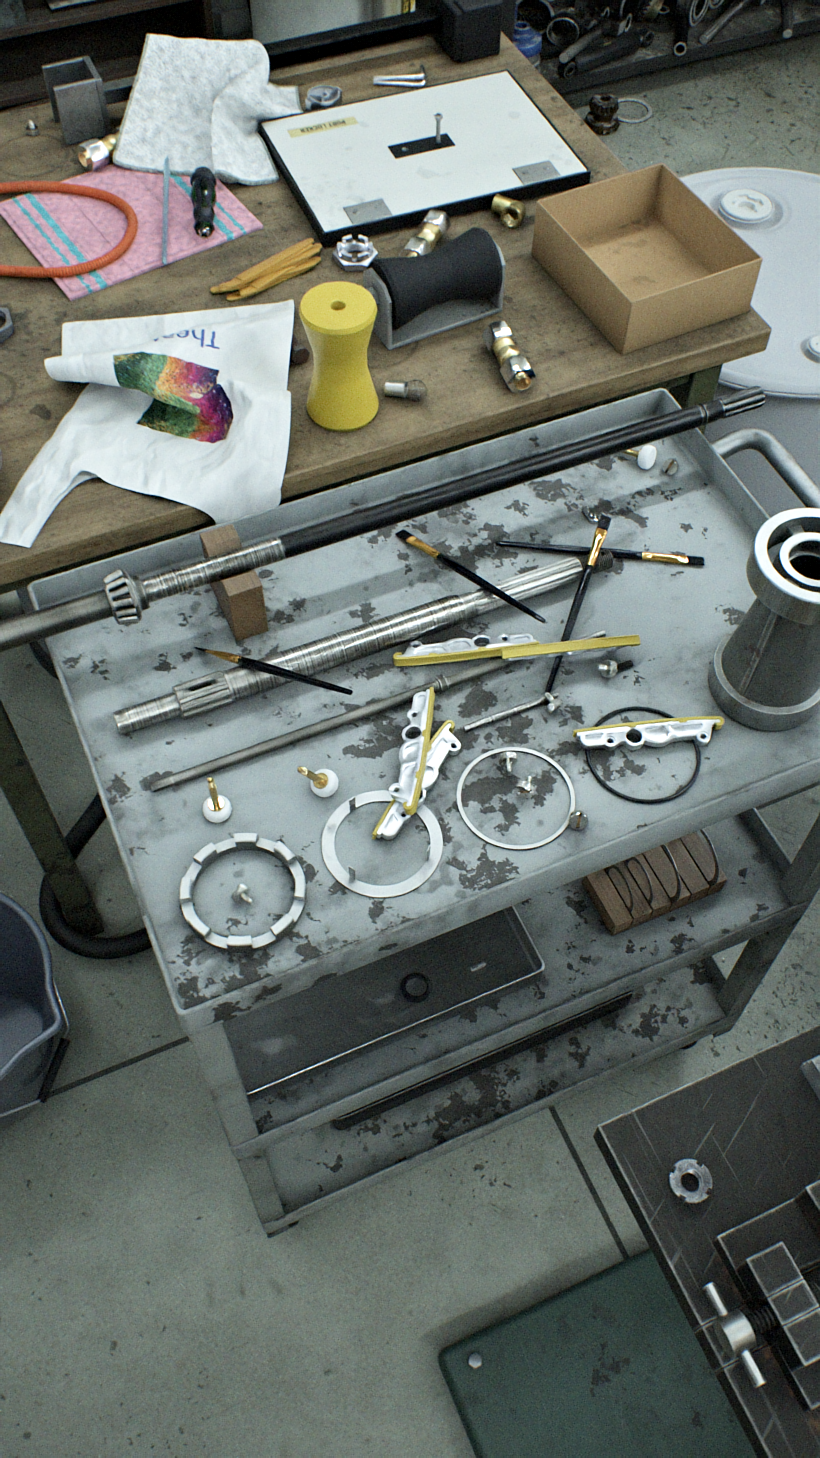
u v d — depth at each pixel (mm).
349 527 1137
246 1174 1294
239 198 1526
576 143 1596
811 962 1887
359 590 1182
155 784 1051
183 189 1529
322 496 1208
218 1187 1699
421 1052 1293
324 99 1612
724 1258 750
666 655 1142
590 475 1268
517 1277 1639
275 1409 1552
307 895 1005
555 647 1106
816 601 949
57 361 1284
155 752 1080
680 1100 811
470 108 1607
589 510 1228
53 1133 1738
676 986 1684
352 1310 1615
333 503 1222
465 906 972
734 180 1759
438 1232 1669
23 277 1439
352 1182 1539
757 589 981
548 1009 1320
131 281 1436
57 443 1276
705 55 3179
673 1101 810
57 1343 1591
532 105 1612
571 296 1419
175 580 1099
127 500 1245
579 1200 1693
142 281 1436
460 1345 1554
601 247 1472
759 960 1476
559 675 1129
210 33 3035
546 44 3150
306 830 1038
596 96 3077
